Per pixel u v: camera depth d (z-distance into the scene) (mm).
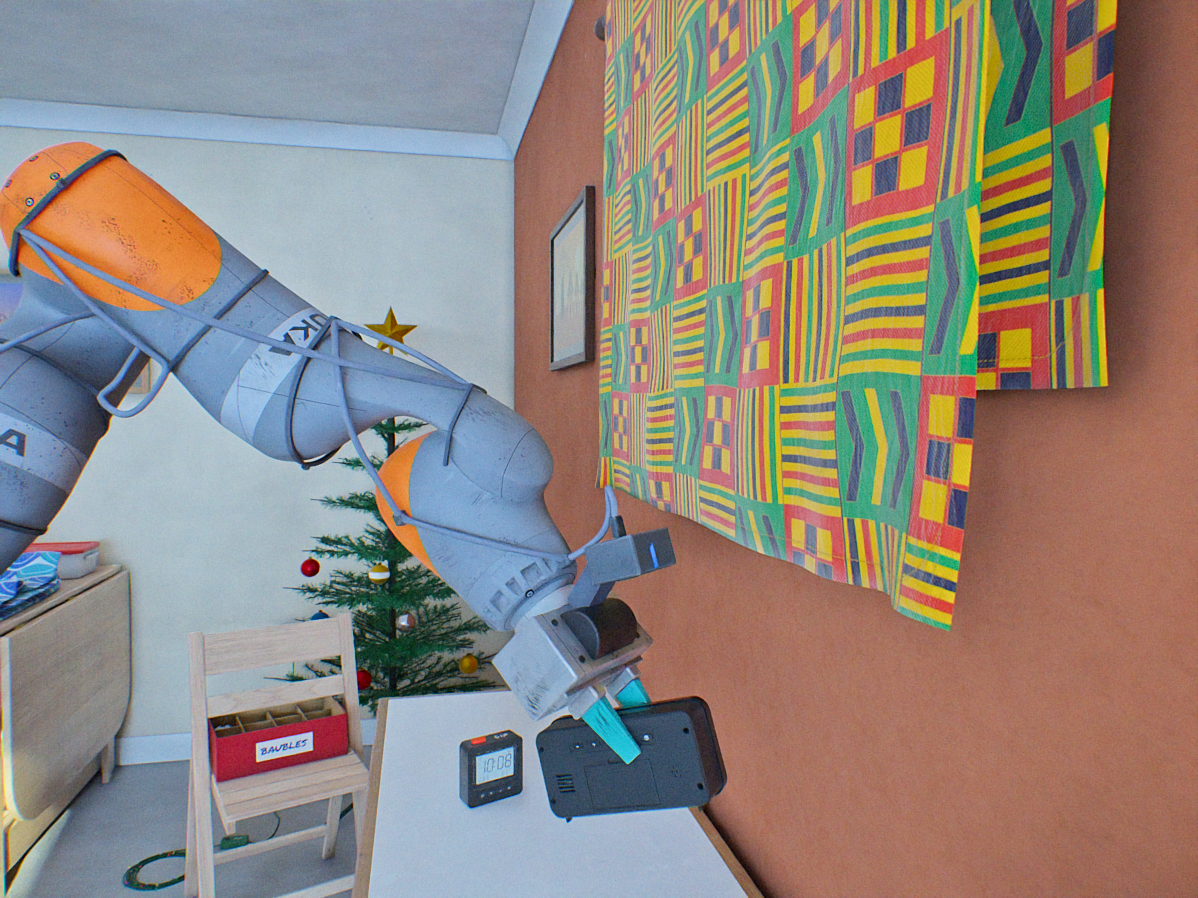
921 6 490
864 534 558
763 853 917
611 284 1229
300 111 2942
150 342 675
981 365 522
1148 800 431
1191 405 406
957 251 449
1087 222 439
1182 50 410
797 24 643
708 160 836
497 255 3267
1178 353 413
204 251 676
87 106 2877
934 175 479
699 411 871
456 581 703
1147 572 431
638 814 1045
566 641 645
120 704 2906
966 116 446
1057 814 493
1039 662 507
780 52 666
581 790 665
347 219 3141
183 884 2260
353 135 3110
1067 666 485
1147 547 431
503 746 1082
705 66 842
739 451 748
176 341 671
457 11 2201
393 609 2754
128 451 3003
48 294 690
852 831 728
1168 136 418
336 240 3134
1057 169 467
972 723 569
